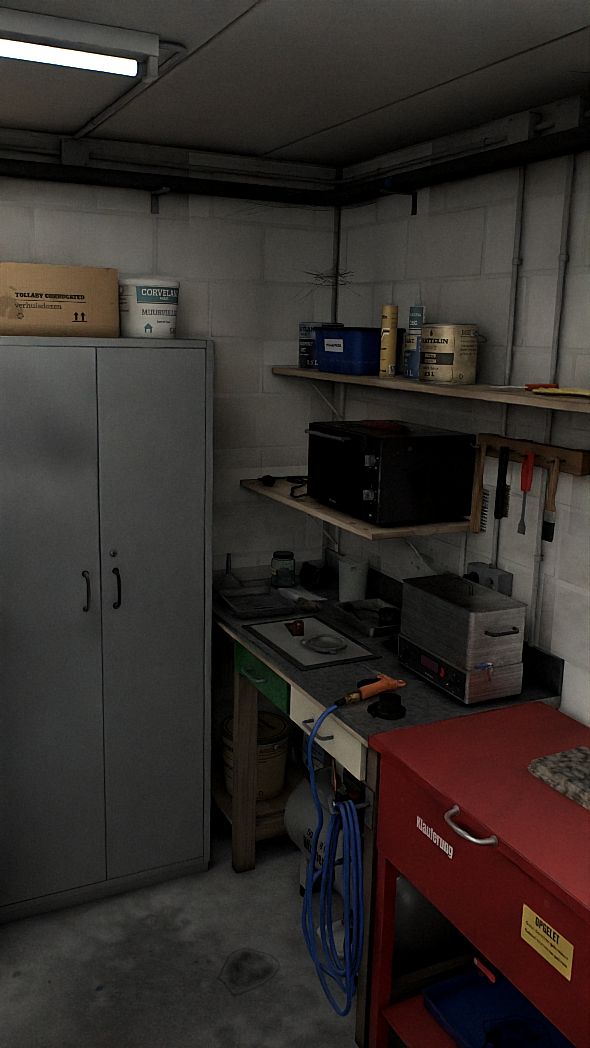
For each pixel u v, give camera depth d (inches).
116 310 103.88
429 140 108.39
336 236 129.50
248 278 124.86
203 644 114.17
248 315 125.92
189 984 100.38
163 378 105.08
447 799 72.13
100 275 102.22
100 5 65.60
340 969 88.95
